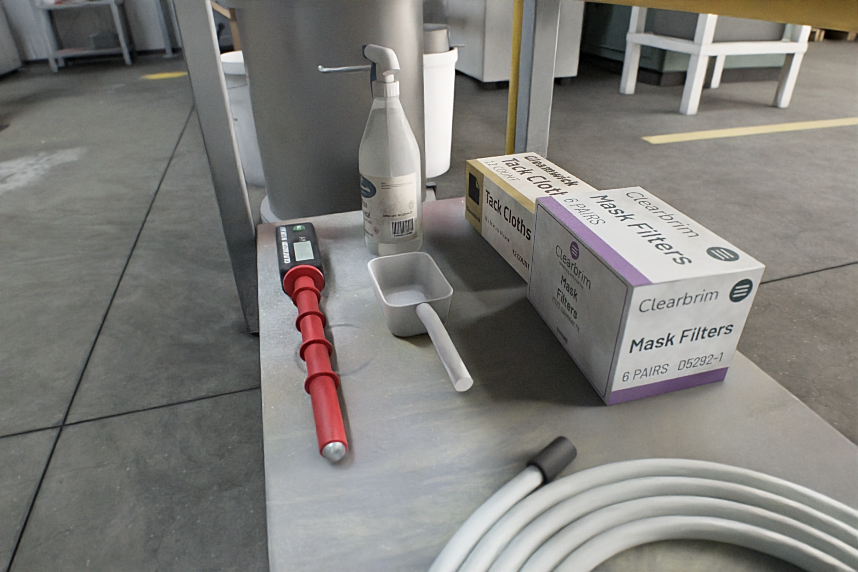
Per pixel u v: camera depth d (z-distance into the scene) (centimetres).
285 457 44.7
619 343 45.8
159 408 77.4
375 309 64.1
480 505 40.5
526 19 81.1
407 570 36.1
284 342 58.7
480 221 80.5
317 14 87.2
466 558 36.8
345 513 40.0
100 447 70.8
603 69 326.8
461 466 43.8
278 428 47.6
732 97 258.4
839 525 36.3
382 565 36.4
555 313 58.1
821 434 45.7
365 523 39.3
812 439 45.2
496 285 68.5
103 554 57.4
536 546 36.4
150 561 56.8
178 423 74.8
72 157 187.1
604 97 257.5
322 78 92.6
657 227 52.0
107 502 63.3
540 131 88.5
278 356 56.5
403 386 52.3
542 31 80.0
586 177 159.6
